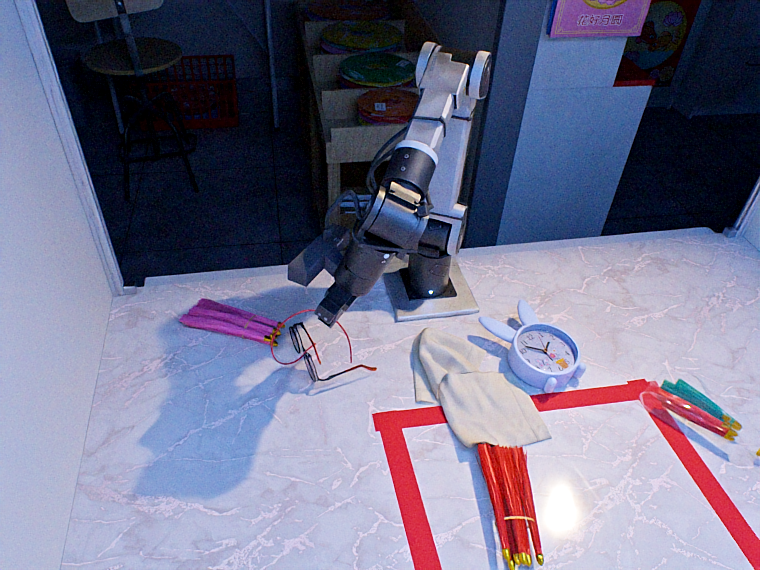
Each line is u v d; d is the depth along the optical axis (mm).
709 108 3423
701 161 3030
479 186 1748
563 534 776
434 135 765
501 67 1520
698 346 1042
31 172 756
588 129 1729
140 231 2417
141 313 1053
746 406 946
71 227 889
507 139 1660
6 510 600
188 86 2939
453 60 813
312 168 2434
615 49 1581
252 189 2682
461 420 898
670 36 3174
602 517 796
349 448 861
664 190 2804
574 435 892
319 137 2349
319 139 2355
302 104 2914
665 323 1083
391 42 2137
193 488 806
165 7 3111
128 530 759
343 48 2124
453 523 782
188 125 3071
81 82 3003
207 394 925
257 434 874
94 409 896
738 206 2722
